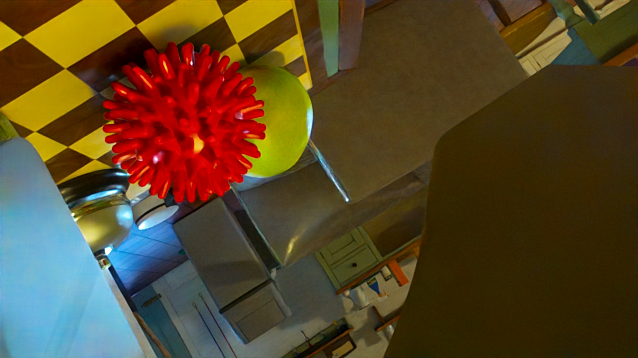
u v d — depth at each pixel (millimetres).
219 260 3809
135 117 296
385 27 1727
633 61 2080
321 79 508
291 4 359
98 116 348
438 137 1650
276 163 383
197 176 305
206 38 338
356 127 1589
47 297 81
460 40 1782
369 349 5139
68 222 90
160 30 305
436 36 1763
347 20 467
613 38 2099
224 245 3825
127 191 485
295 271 5272
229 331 5214
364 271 4681
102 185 419
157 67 303
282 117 371
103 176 416
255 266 3797
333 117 1582
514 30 2197
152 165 307
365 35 1699
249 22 349
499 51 1809
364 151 1572
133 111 296
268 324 3876
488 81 1759
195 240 3835
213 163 290
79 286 89
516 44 2417
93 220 408
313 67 472
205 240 3834
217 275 3793
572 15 2120
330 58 521
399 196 2286
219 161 303
